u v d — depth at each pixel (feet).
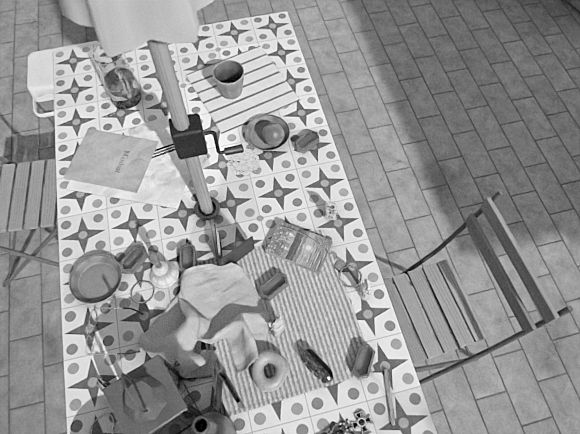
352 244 4.802
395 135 8.476
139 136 5.358
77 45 7.840
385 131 8.513
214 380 4.185
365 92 8.914
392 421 4.029
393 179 8.062
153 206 4.964
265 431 4.011
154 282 4.557
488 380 6.603
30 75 7.534
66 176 5.102
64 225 4.851
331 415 4.076
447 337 5.341
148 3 2.448
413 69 9.195
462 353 6.767
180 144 3.825
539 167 8.217
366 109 8.732
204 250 4.749
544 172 8.173
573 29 9.786
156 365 3.579
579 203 7.905
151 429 3.378
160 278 4.491
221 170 5.175
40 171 6.250
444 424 6.339
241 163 5.216
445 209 7.816
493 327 6.942
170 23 2.528
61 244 4.755
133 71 5.801
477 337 5.345
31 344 6.732
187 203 4.986
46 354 6.673
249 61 5.888
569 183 8.080
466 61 9.315
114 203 4.974
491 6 10.052
